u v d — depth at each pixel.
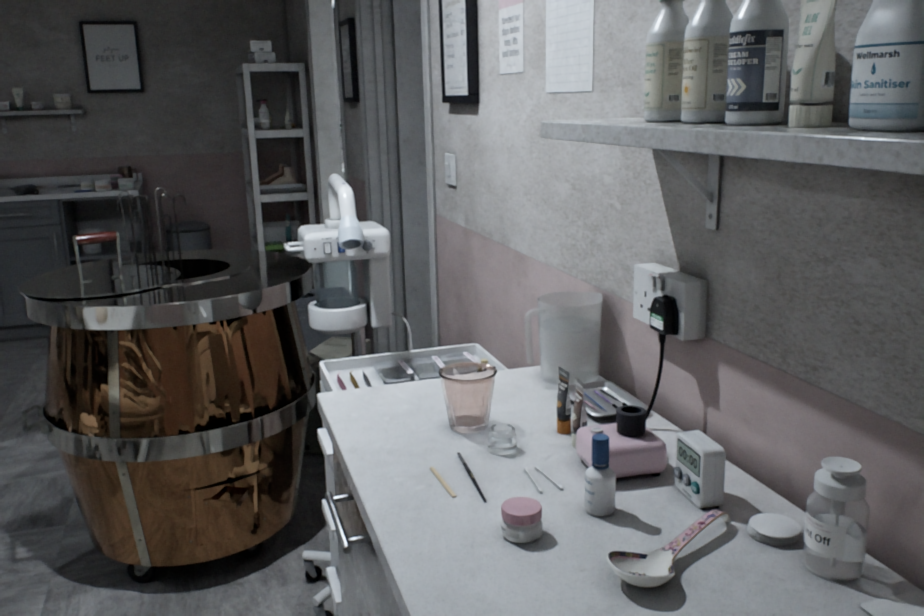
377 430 1.302
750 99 0.909
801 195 1.011
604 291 1.527
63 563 2.660
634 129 1.008
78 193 5.059
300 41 5.177
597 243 1.538
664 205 1.306
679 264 1.280
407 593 0.877
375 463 1.186
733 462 1.194
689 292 1.207
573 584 0.885
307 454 3.416
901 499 0.904
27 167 5.470
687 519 1.013
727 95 0.934
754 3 0.896
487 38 1.998
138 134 5.623
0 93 5.337
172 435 2.271
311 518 2.898
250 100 4.901
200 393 2.288
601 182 1.501
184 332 2.266
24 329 5.209
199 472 2.336
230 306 2.254
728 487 1.092
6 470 3.347
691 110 1.003
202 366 2.288
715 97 0.989
